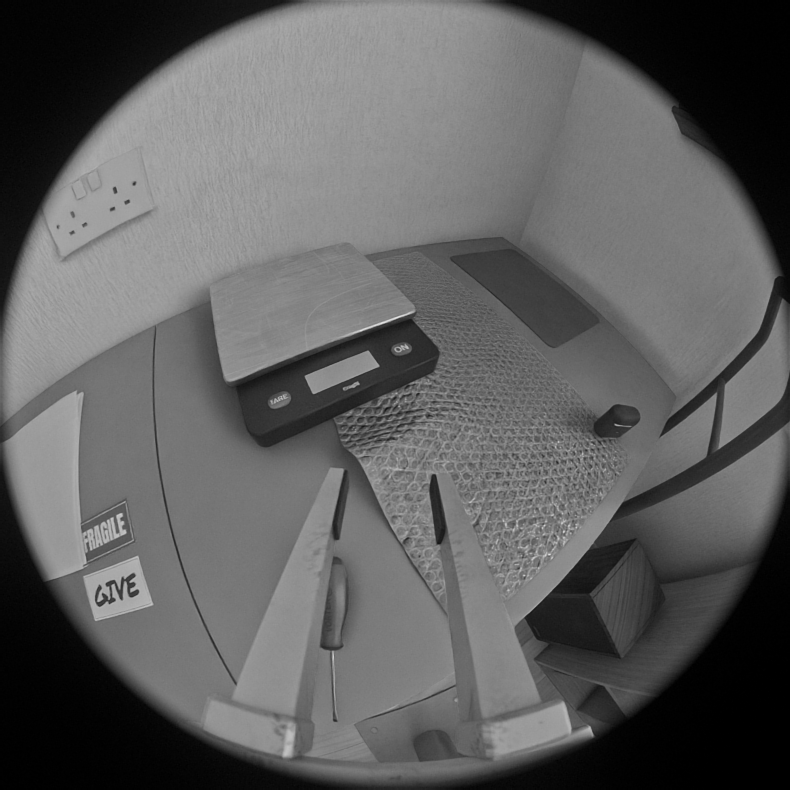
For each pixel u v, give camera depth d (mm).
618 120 291
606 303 559
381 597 188
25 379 197
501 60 246
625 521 672
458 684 51
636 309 492
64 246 152
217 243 330
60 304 203
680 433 465
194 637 136
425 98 289
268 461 243
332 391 255
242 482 227
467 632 56
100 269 227
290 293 311
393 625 175
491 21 170
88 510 167
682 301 381
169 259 297
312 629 57
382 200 424
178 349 304
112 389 254
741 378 291
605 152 367
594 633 416
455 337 365
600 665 383
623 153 334
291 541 205
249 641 148
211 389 278
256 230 352
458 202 502
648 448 297
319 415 251
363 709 126
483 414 300
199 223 290
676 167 252
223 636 145
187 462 227
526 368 349
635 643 363
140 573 153
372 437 271
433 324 375
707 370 369
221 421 258
